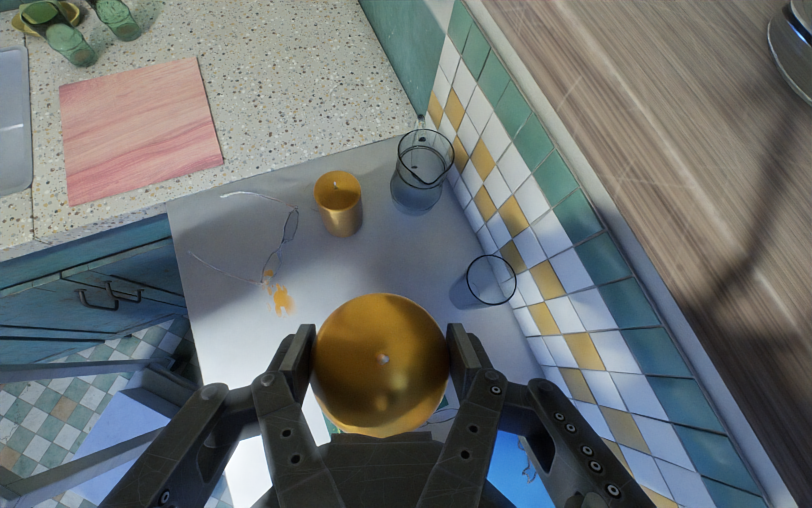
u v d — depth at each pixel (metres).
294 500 0.064
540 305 0.424
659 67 0.078
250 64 0.612
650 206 0.079
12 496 0.358
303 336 0.137
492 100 0.372
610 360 0.330
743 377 0.071
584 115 0.088
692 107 0.075
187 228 0.496
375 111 0.606
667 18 0.086
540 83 0.099
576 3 0.083
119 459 0.525
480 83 0.382
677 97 0.075
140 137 0.534
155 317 1.069
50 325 0.812
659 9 0.086
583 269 0.326
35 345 0.878
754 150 0.073
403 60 0.589
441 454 0.078
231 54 0.616
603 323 0.324
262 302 0.473
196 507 0.085
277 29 0.649
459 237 0.540
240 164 0.541
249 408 0.102
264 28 0.646
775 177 0.071
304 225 0.518
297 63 0.624
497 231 0.468
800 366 0.060
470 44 0.371
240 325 0.459
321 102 0.600
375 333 0.138
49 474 0.413
